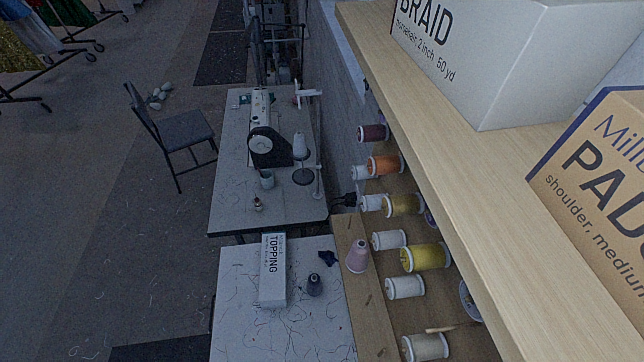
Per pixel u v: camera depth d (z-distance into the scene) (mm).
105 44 4242
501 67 189
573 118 234
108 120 2986
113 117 3021
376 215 699
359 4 424
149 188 2362
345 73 1089
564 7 156
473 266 150
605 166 137
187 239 2042
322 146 2076
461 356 371
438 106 246
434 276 425
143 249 1988
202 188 2362
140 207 2231
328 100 1577
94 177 2444
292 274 1052
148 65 3800
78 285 1818
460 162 200
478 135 219
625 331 127
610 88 135
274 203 1321
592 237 145
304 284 1027
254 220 1258
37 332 1635
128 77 3587
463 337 362
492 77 198
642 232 123
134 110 1732
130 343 1598
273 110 1818
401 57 308
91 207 2231
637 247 125
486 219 168
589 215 146
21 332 1635
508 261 150
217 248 1994
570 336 126
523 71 184
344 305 978
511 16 176
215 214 1279
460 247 160
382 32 353
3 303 1742
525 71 185
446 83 250
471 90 221
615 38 178
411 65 296
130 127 2907
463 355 366
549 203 170
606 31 173
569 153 156
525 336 126
